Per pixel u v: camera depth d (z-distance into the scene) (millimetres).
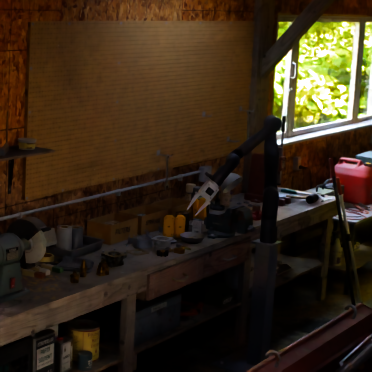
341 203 7578
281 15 7705
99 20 5802
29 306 4700
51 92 5496
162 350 6472
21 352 4822
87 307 5050
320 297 7689
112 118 6012
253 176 7321
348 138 9196
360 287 8114
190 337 6743
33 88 5363
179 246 5916
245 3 7213
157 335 5835
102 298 5150
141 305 5728
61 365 5177
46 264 5305
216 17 6901
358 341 5297
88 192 5964
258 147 7580
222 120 7131
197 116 6835
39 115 5439
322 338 5097
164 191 6673
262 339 6211
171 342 6625
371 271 8602
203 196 6006
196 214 6019
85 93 5753
